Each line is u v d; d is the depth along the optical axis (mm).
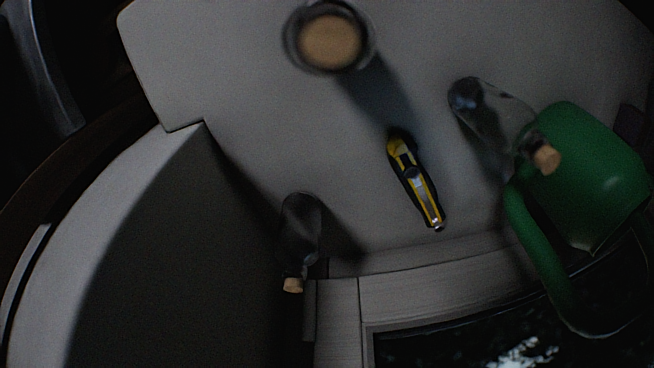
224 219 191
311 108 167
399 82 151
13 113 83
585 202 98
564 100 137
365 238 286
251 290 208
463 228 278
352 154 197
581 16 67
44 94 91
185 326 110
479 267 233
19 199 68
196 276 138
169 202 128
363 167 207
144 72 132
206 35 121
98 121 168
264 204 242
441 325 217
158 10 97
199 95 154
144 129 258
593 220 92
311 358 211
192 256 140
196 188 159
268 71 145
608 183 79
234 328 160
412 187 201
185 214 142
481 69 135
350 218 258
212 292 150
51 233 102
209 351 120
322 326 224
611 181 76
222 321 149
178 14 104
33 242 104
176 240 128
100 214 98
